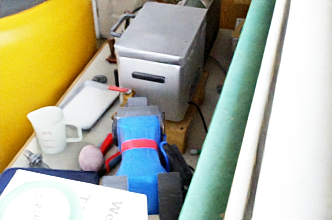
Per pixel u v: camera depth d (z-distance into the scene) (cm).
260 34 49.7
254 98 34.2
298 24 39.8
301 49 36.5
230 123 38.0
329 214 23.7
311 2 43.2
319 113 30.2
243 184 27.4
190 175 80.8
